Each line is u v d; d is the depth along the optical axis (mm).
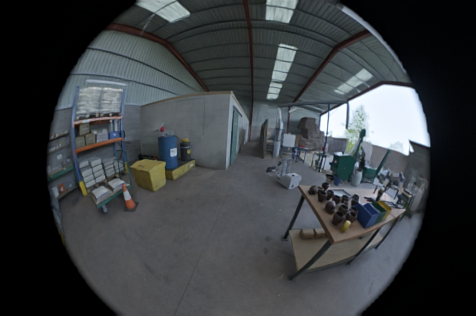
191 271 779
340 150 9903
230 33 3310
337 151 10494
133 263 565
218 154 3707
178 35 2826
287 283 674
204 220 1589
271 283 706
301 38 2720
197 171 3479
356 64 2247
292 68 5641
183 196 2117
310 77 5974
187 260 900
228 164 4172
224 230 1448
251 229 1501
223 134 3483
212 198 2192
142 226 1142
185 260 893
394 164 2529
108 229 746
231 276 799
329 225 530
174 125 3603
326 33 1533
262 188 2761
